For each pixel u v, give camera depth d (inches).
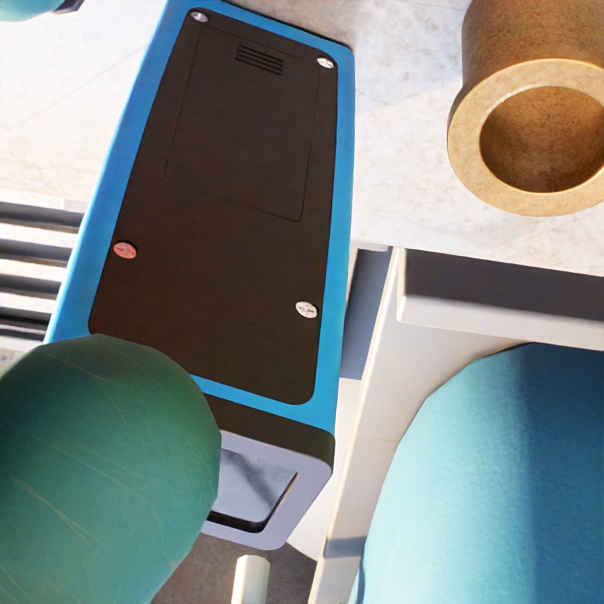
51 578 4.89
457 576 14.47
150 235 8.20
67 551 4.95
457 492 15.34
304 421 7.62
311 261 8.61
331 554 20.36
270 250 8.53
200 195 8.64
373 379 17.20
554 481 14.57
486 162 9.47
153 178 8.58
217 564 48.22
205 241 8.36
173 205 8.47
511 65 8.79
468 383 16.35
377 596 17.23
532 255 12.16
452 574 14.58
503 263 14.68
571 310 14.26
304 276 8.48
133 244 8.11
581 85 8.85
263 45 10.12
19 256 29.78
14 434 5.11
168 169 8.70
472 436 15.65
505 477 14.94
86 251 7.92
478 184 9.57
